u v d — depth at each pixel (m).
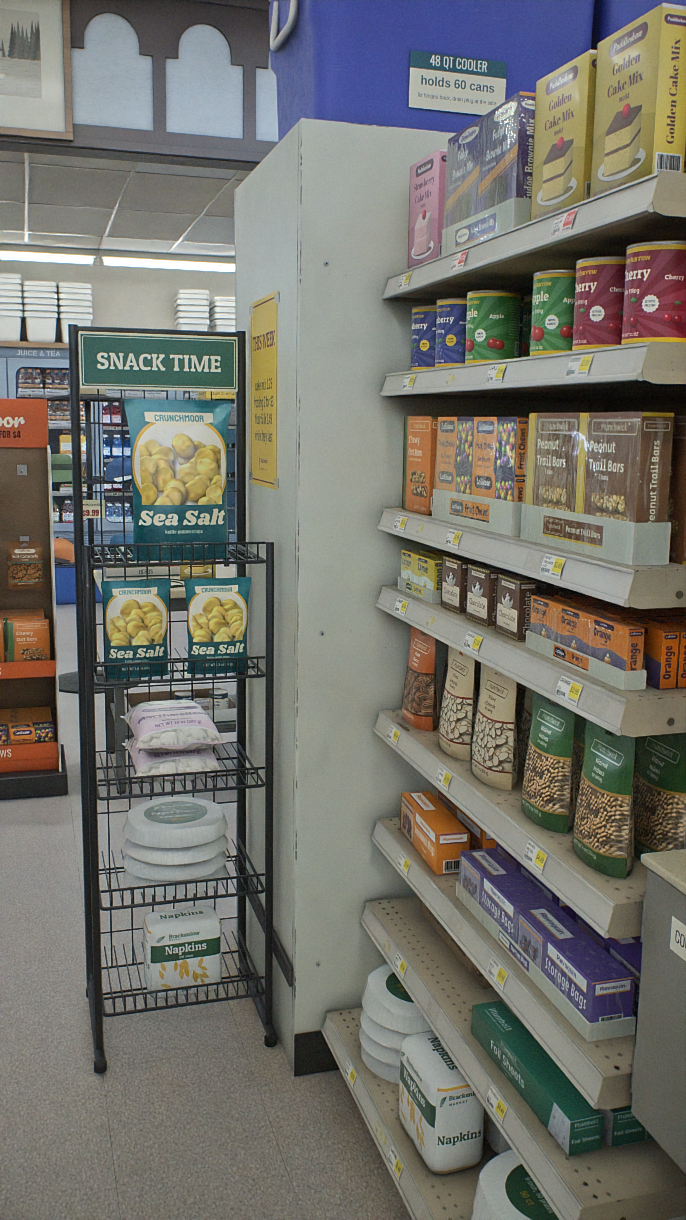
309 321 1.996
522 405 2.145
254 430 2.412
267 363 2.260
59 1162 1.985
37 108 5.752
